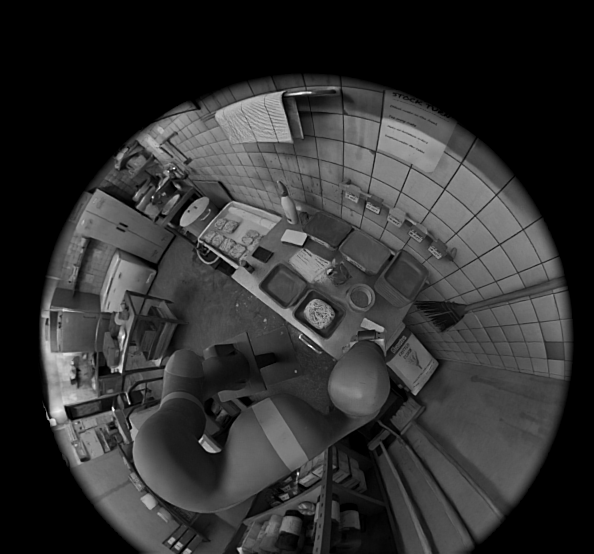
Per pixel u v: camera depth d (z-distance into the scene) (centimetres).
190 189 82.2
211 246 95.5
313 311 61.4
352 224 58.0
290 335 148.8
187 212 88.0
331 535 27.7
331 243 56.7
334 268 55.0
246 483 17.7
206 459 18.7
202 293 164.5
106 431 81.2
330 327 64.1
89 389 115.2
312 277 65.3
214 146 31.6
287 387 149.2
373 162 23.3
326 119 13.4
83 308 72.0
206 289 163.6
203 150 34.4
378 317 61.8
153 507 29.1
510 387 30.5
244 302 155.8
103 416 92.0
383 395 25.9
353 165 27.9
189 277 168.9
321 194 49.8
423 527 22.6
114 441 86.0
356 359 29.7
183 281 170.6
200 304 164.7
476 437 36.6
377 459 90.9
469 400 54.5
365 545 31.7
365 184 33.2
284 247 67.5
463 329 55.3
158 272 182.3
